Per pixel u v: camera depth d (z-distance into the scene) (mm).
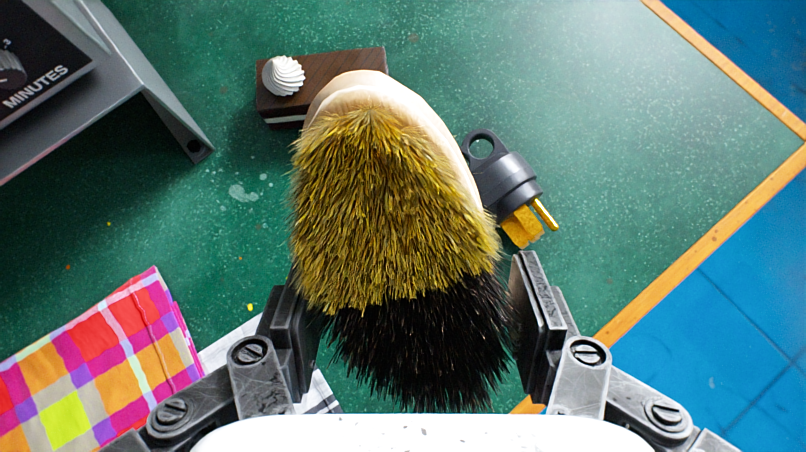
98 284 412
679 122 434
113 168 441
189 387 117
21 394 382
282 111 412
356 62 415
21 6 260
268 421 96
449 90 451
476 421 96
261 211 425
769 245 1175
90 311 390
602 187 420
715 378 1097
